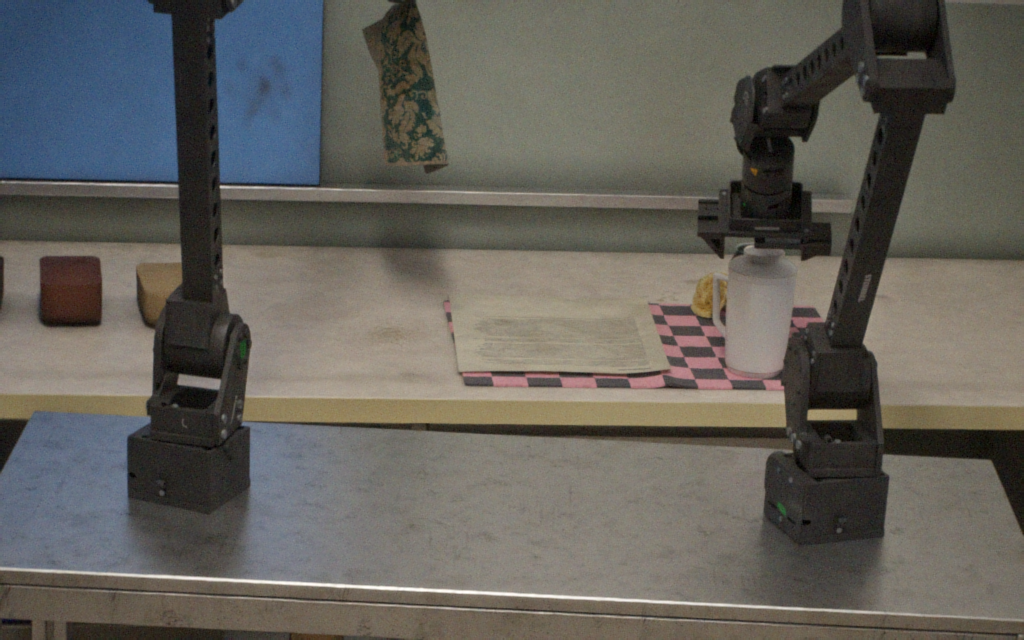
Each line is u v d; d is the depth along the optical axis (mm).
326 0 3416
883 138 2460
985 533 2724
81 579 2513
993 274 3578
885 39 2452
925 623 2527
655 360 3135
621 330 3247
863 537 2691
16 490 2692
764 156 2902
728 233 2975
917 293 3477
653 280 3468
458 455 2852
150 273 3198
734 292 3078
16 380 2979
